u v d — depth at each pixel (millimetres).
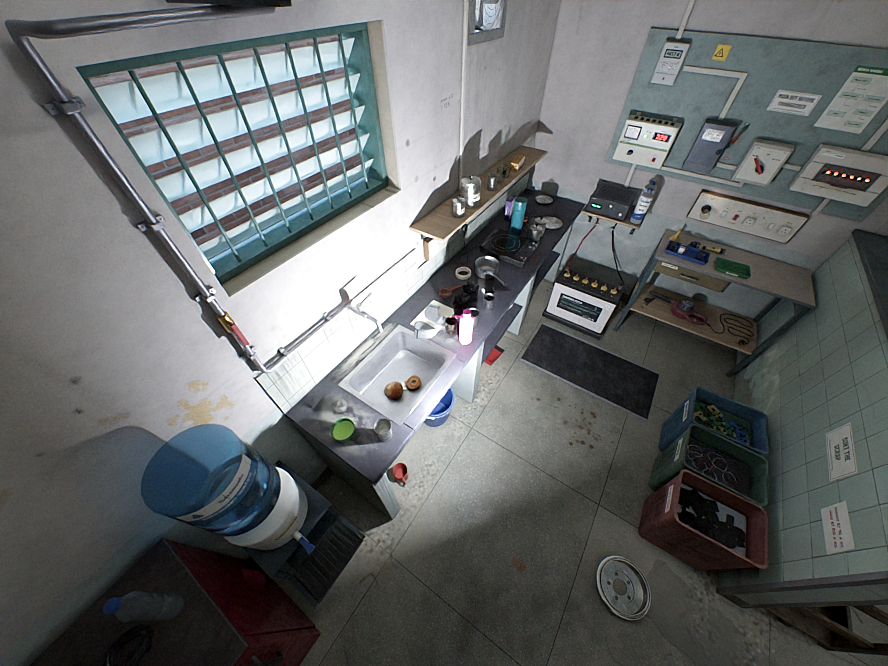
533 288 2781
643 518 1895
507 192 2635
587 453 2201
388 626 1622
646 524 1817
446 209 1838
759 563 1438
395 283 1813
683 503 1654
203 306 990
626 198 2407
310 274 1292
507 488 2056
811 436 1594
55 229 664
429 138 1555
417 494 2035
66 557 946
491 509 1977
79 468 882
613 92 2215
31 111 576
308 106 1172
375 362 1752
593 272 3166
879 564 1062
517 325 2818
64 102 580
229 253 1158
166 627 1002
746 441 1867
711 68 1876
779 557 1444
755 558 1471
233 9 606
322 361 1561
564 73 2299
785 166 1951
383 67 1201
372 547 1848
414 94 1354
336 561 1453
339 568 1451
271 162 2411
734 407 1968
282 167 2497
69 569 967
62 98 576
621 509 1972
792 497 1532
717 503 1659
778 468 1704
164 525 1196
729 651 1549
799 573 1317
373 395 1736
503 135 2185
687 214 2404
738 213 2209
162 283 871
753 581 1514
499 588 1723
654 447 2225
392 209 1546
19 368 702
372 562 1801
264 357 1270
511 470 2130
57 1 549
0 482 750
